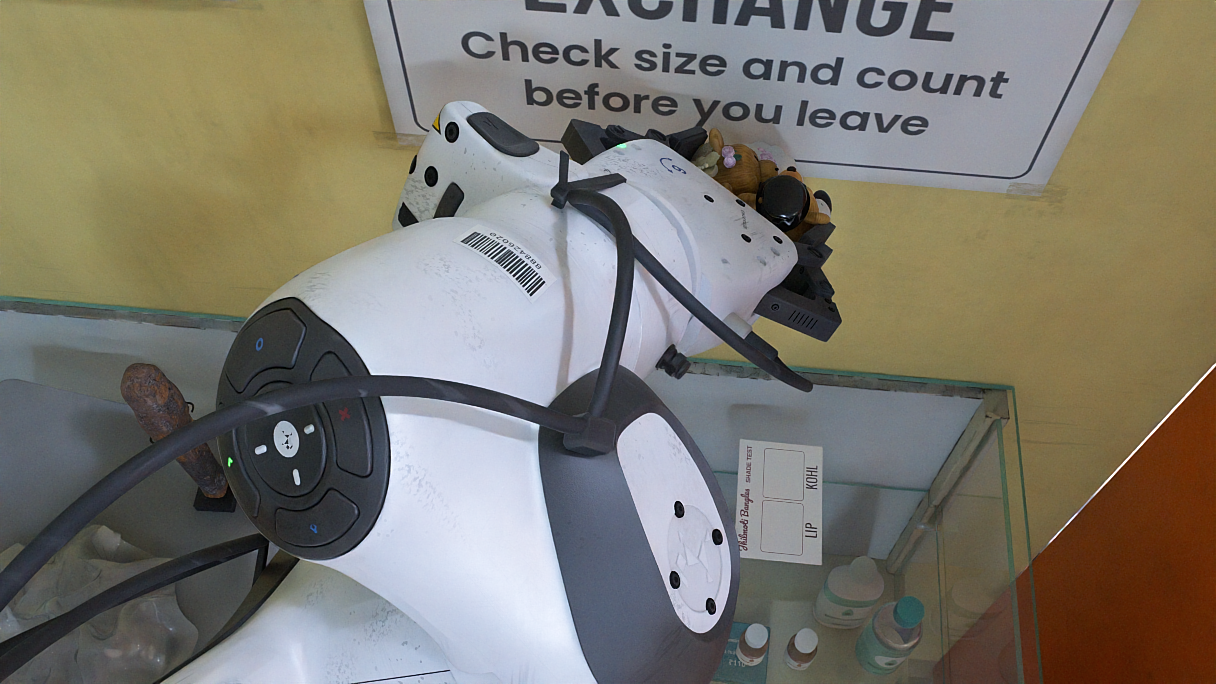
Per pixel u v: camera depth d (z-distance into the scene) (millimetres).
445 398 263
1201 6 590
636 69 669
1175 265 784
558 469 310
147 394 731
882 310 873
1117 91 649
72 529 212
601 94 690
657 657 314
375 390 248
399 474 278
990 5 599
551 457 310
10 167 831
